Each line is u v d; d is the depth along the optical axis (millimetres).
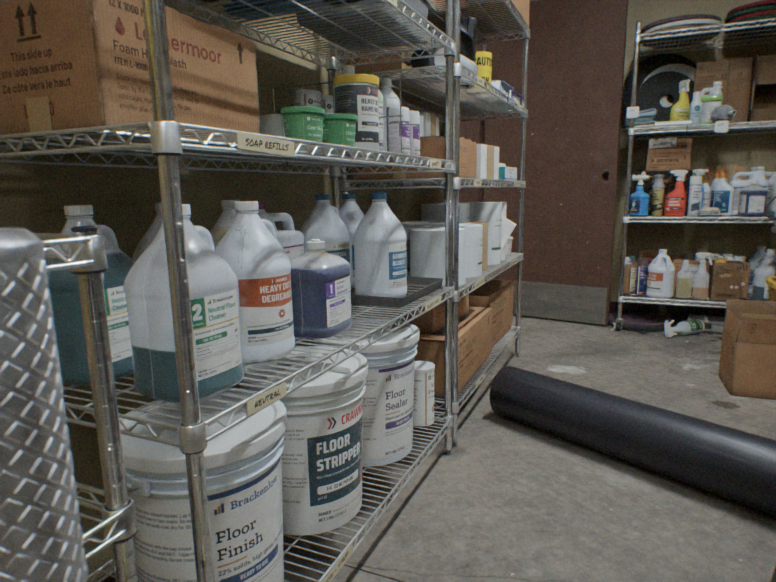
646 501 1638
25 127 821
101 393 637
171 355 824
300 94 1581
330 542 1472
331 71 1856
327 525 1266
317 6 1433
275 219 1479
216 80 957
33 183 1020
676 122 3260
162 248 831
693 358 2985
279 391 936
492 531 1507
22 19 783
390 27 1518
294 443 1205
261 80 1608
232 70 994
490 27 2689
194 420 766
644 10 3617
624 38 3344
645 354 3071
